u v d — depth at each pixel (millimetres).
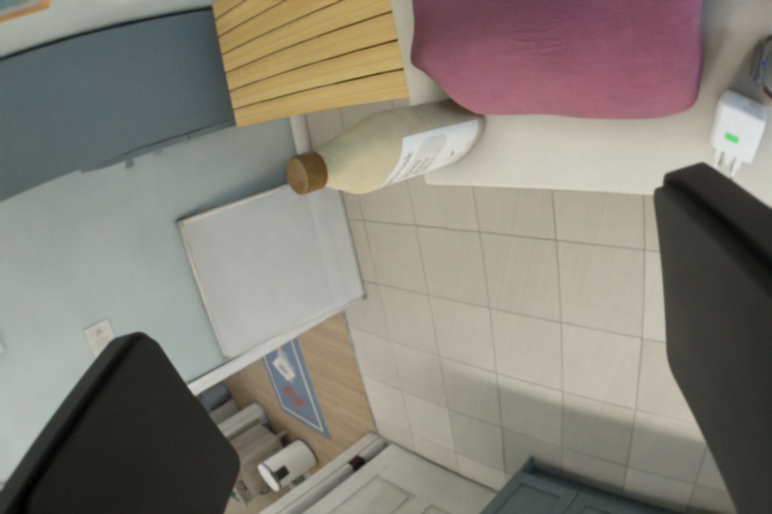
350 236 2268
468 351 2031
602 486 1755
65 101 1026
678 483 1474
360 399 2830
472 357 2027
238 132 1979
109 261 1630
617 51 361
